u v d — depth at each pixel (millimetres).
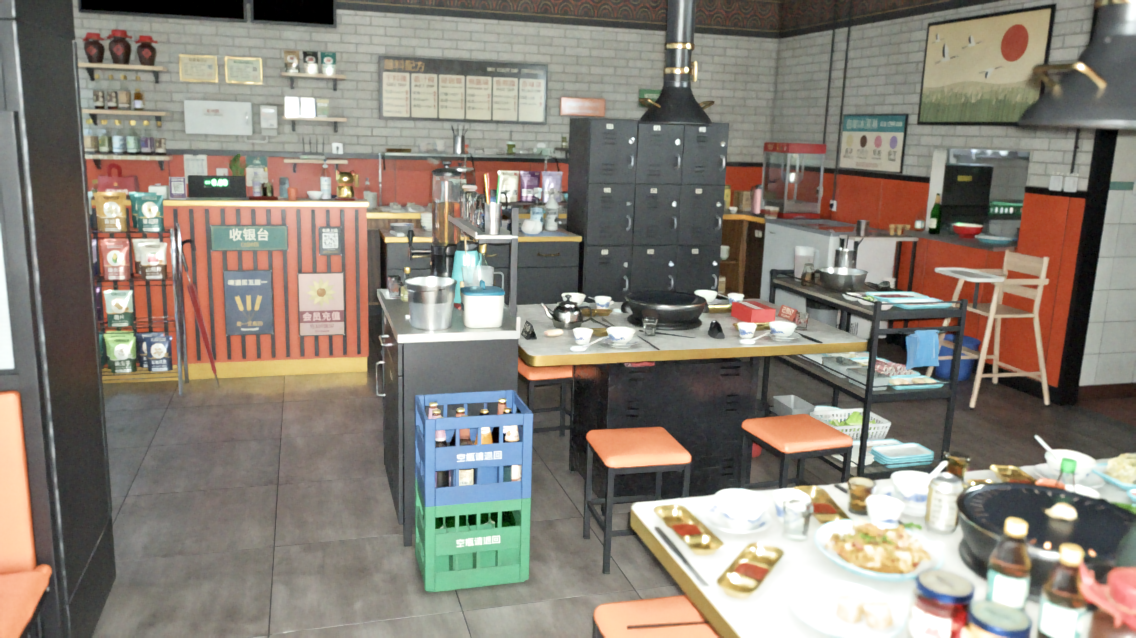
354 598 2945
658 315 3638
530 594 3006
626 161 5496
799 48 8069
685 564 1667
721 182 5705
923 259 6528
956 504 1726
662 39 8084
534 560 3244
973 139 6010
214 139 7199
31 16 2193
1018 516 1676
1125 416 5212
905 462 3792
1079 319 5283
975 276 5271
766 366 4463
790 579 1632
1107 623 1281
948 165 8375
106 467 2865
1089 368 5452
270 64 7203
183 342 5217
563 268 5511
